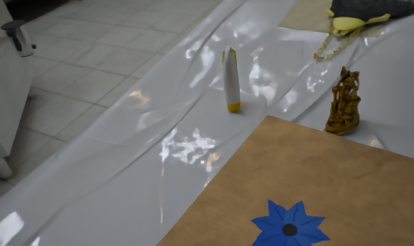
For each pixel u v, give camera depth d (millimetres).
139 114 625
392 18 797
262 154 520
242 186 478
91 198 498
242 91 654
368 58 684
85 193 504
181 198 479
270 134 548
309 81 650
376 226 410
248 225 432
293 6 918
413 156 484
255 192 468
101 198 496
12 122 1660
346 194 448
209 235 427
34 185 507
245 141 544
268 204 451
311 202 445
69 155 545
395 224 408
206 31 847
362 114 563
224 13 920
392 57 676
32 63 2125
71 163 536
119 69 2338
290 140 535
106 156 554
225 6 951
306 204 443
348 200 441
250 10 933
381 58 679
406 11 795
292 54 733
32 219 470
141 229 449
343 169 480
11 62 1824
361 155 495
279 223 428
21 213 474
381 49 703
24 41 1647
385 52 693
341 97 508
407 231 400
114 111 620
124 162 546
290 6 920
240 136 560
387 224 410
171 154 548
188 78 709
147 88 675
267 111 599
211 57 765
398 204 428
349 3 850
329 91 618
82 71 2382
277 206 447
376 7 810
